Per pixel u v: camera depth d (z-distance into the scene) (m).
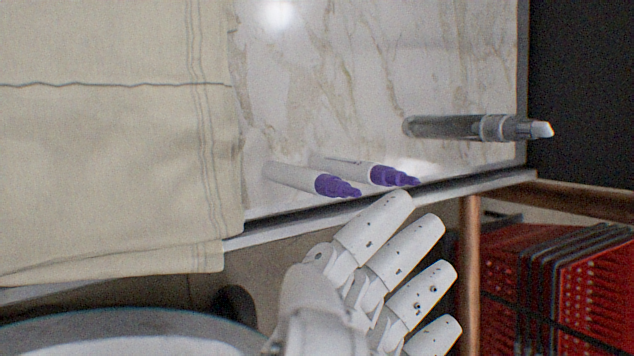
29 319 0.598
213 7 0.277
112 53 0.254
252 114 0.311
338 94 0.343
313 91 0.332
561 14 0.418
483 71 0.419
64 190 0.252
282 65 0.317
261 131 0.316
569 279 1.148
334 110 0.344
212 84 0.280
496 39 0.422
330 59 0.336
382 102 0.365
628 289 1.033
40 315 0.609
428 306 0.161
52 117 0.236
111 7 0.251
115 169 0.264
